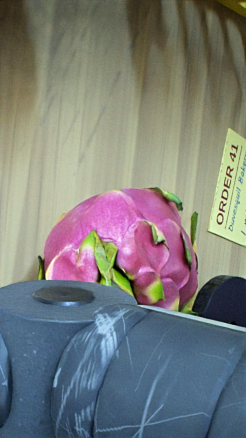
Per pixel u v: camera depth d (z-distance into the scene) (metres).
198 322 0.066
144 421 0.060
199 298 0.383
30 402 0.072
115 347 0.065
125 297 0.079
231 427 0.054
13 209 0.275
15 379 0.073
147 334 0.064
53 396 0.068
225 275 0.400
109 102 0.305
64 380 0.067
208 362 0.059
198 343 0.061
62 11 0.275
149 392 0.060
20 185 0.275
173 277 0.225
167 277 0.222
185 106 0.349
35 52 0.268
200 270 0.387
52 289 0.080
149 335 0.064
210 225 0.384
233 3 0.351
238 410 0.054
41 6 0.266
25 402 0.073
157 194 0.252
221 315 0.389
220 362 0.058
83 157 0.299
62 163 0.290
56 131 0.284
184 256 0.233
